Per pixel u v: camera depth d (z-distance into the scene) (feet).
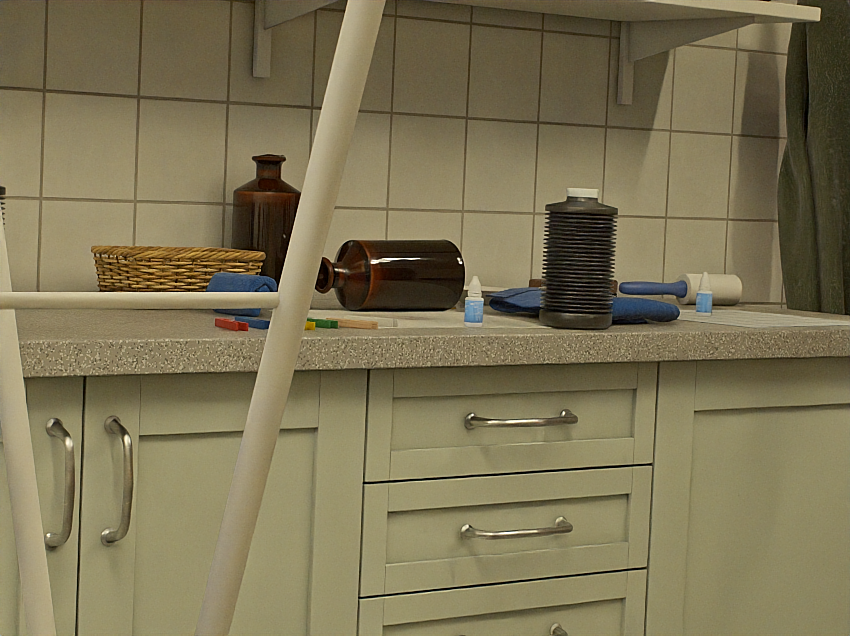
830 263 12.085
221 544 2.906
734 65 12.465
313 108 10.707
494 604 9.177
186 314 9.277
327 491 8.597
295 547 8.556
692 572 9.924
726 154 12.484
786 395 10.175
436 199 11.221
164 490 8.166
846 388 10.428
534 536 9.087
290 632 8.574
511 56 11.450
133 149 10.107
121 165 10.075
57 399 7.829
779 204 12.384
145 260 9.927
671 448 9.741
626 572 9.634
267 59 10.457
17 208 9.768
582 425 9.436
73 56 9.878
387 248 9.921
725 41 12.406
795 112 12.274
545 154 11.649
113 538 7.942
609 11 11.233
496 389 9.089
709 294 10.686
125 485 7.868
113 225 10.075
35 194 9.817
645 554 9.696
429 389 8.870
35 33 9.753
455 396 8.990
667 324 9.995
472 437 9.063
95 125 9.975
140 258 9.912
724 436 9.980
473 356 8.828
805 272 12.216
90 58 9.932
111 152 10.038
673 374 9.712
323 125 2.708
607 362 9.288
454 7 11.192
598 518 9.539
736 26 11.230
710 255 12.471
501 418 9.151
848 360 10.421
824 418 10.387
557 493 9.345
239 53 10.419
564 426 9.373
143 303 2.667
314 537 8.577
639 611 9.701
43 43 9.781
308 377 8.497
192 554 8.265
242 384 8.311
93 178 9.991
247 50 10.445
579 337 9.173
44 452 7.815
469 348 8.812
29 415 7.766
